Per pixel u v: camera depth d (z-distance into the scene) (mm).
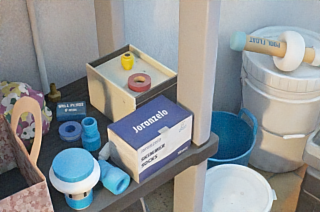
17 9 1060
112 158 1008
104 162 958
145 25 1357
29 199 785
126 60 1074
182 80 979
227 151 1777
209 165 1539
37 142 801
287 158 1741
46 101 1174
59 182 850
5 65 1121
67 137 1060
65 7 1145
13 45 1104
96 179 864
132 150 919
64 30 1178
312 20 1983
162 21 1398
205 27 849
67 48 1214
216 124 1722
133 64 1090
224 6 1550
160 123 960
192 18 867
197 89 950
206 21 841
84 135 1017
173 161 1014
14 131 871
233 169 1466
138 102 1004
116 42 1150
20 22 1083
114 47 1155
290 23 1874
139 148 907
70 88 1212
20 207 783
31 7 1060
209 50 887
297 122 1619
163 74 1083
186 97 994
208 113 997
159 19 1385
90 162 864
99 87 1087
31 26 1093
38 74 1195
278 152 1721
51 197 942
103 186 964
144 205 1183
